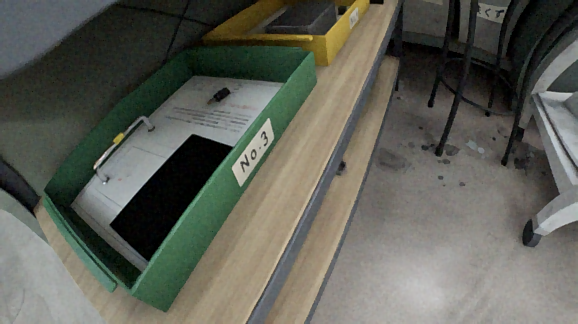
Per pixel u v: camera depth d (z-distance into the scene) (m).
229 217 0.245
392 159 0.736
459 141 0.729
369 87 0.370
